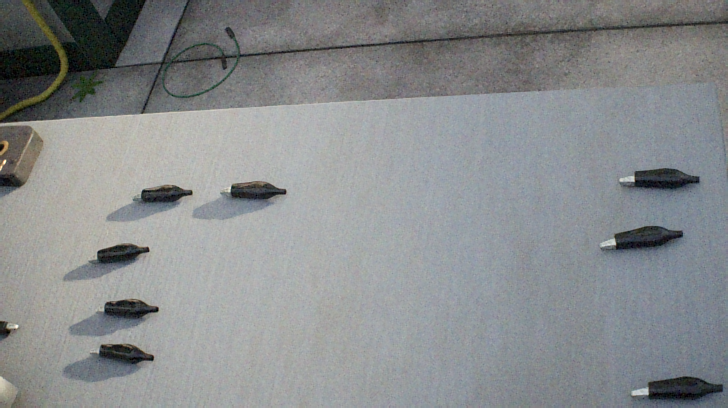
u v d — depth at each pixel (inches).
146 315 17.01
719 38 59.09
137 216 18.88
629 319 14.32
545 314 14.83
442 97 18.83
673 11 61.96
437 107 18.68
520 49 63.42
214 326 16.44
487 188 16.94
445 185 17.26
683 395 12.89
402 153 18.09
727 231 14.87
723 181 15.57
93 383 16.21
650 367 13.63
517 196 16.63
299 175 18.43
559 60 61.71
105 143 20.77
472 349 14.76
